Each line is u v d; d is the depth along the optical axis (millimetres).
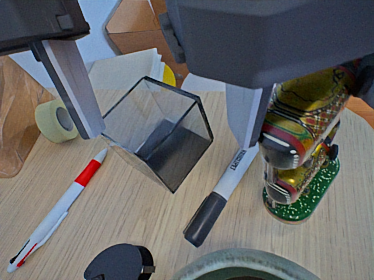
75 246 266
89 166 303
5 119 334
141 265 212
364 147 246
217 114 314
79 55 169
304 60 69
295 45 64
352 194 226
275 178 169
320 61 71
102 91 400
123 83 791
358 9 62
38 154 356
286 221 219
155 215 261
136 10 1139
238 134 130
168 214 258
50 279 254
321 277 200
